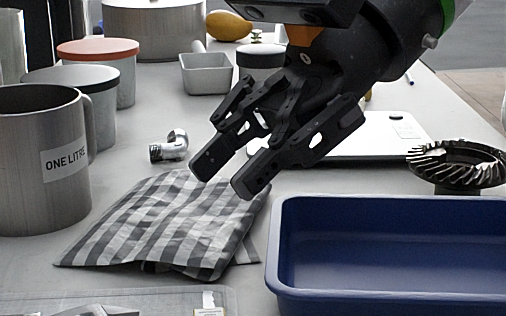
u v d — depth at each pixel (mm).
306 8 493
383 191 725
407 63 560
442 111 991
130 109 1015
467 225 610
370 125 875
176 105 1032
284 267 550
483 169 660
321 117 500
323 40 536
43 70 867
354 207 614
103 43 1025
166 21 1276
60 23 3877
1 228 633
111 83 823
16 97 697
